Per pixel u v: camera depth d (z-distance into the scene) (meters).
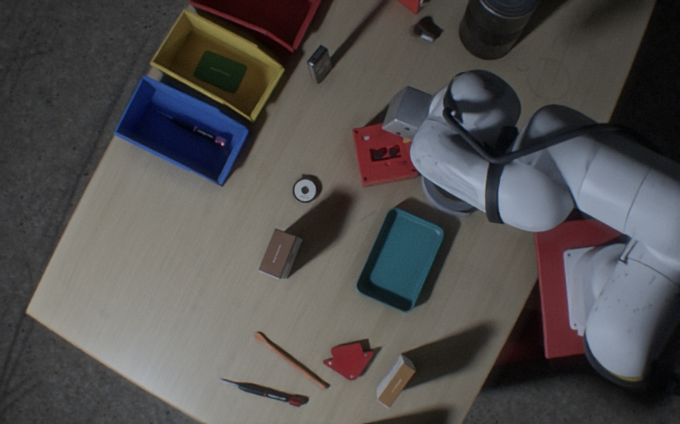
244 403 1.067
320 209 1.095
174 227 1.107
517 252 1.067
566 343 1.011
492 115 0.619
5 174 1.935
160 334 1.088
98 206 1.120
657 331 0.569
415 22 1.121
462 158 0.604
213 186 1.111
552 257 1.028
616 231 1.026
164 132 1.123
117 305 1.098
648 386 1.742
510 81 1.099
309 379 1.065
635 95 1.839
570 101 1.089
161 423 1.820
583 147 0.558
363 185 1.058
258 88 1.121
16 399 1.853
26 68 1.970
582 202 0.568
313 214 1.095
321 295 1.079
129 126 1.096
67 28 1.976
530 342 1.769
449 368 1.053
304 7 1.132
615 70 1.090
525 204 0.571
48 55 1.970
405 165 1.036
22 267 1.898
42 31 1.981
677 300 0.570
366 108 1.109
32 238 1.906
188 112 1.124
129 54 1.950
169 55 1.111
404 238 1.078
